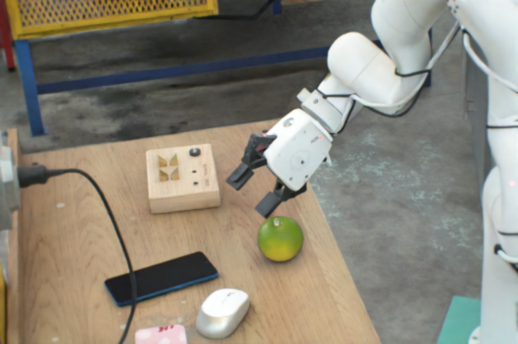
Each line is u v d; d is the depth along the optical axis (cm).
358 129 403.3
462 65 353.6
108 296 178.9
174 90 438.5
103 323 173.1
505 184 142.7
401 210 356.5
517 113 145.2
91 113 425.9
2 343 159.4
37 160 217.7
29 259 189.0
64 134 412.9
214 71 413.7
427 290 320.4
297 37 474.5
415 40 162.5
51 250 190.9
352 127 404.8
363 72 173.3
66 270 185.7
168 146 219.4
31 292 181.0
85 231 195.3
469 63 377.3
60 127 417.7
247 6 506.5
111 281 180.8
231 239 190.6
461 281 323.0
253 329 169.7
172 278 180.3
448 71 438.8
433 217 352.1
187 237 191.9
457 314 177.8
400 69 165.6
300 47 465.8
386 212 356.0
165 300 177.1
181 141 220.8
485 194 156.9
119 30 491.7
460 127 400.2
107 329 171.7
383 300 317.6
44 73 458.6
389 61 174.7
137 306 176.2
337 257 184.4
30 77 401.6
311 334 167.9
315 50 417.1
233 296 172.6
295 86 435.4
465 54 344.2
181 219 196.8
